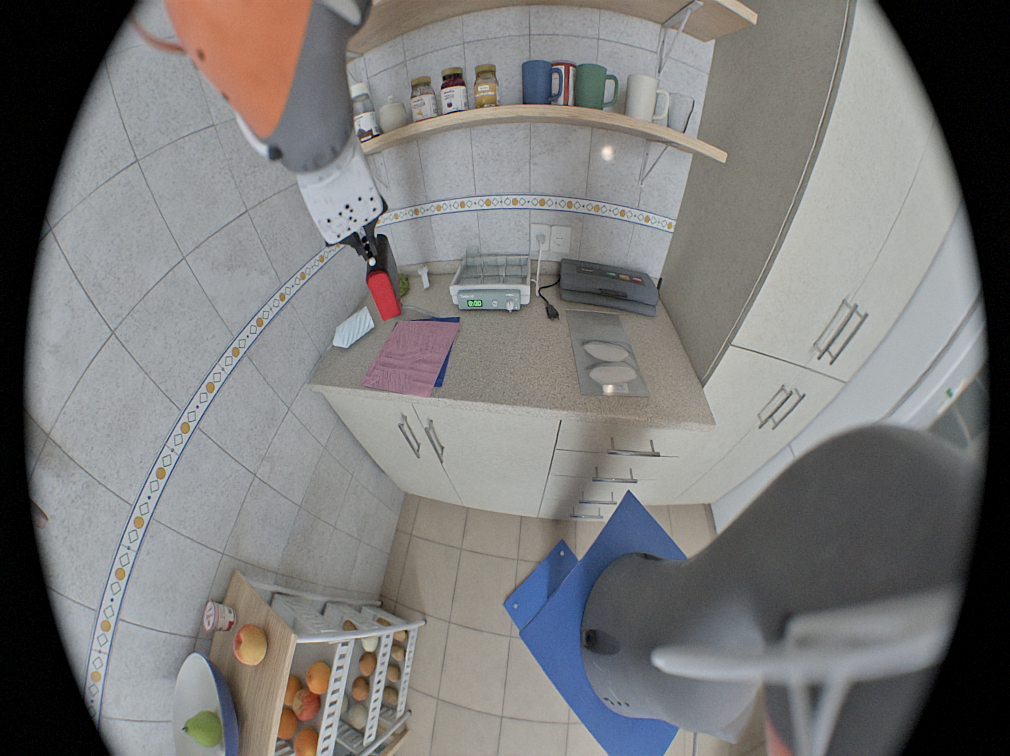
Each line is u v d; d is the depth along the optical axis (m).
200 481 0.244
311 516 0.601
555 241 0.741
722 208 0.367
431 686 0.749
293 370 0.533
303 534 0.557
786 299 0.275
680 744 0.475
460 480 0.907
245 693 0.160
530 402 0.498
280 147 0.103
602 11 0.262
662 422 0.456
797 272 0.231
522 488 0.864
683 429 0.460
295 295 0.509
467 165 0.604
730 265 0.372
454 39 0.350
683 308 0.592
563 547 1.098
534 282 0.789
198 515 0.228
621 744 0.188
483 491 0.952
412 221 0.743
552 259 0.792
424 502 1.272
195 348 0.232
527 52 0.368
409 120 0.504
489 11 0.299
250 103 0.058
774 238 0.235
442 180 0.640
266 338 0.427
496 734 0.636
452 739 0.617
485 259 0.784
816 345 0.289
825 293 0.217
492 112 0.365
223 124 0.163
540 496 0.900
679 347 0.585
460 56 0.383
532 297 0.731
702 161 0.400
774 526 0.082
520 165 0.590
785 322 0.305
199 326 0.236
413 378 0.550
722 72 0.229
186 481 0.209
